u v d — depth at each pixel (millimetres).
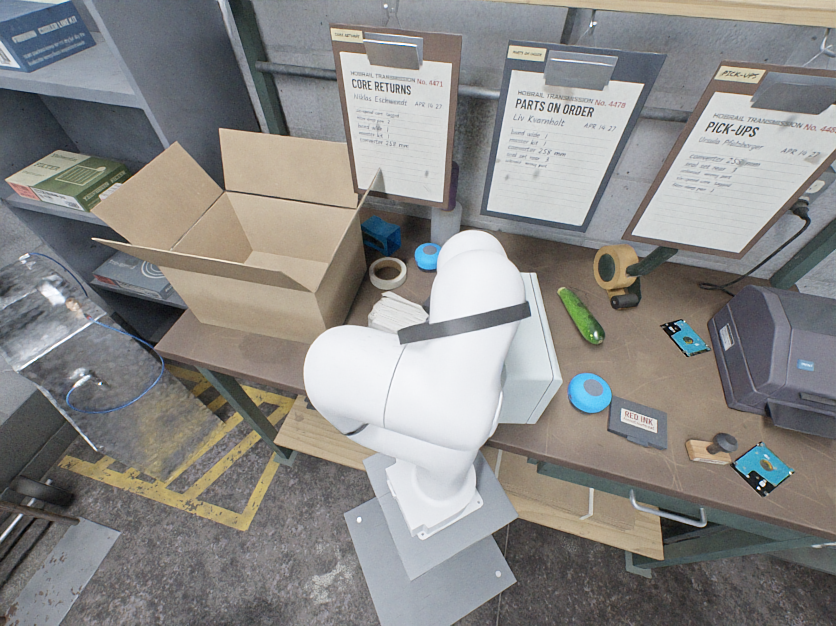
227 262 604
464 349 267
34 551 1406
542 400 682
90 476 1571
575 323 906
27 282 1114
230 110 994
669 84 776
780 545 840
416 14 803
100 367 1102
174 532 1446
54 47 870
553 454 741
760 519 697
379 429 461
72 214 1181
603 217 1046
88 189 1158
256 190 923
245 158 896
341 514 1487
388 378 280
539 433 767
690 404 808
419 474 547
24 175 1194
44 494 1381
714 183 636
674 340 903
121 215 735
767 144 573
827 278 1005
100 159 1255
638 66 543
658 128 843
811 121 537
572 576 1365
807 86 493
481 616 1294
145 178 782
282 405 1770
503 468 1292
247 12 853
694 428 775
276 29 902
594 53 546
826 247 894
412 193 819
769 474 713
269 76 971
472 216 1163
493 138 680
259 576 1361
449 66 609
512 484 1260
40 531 1447
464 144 994
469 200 1122
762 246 986
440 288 285
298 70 894
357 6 820
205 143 939
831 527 664
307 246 1030
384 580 1345
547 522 1271
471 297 269
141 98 767
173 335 914
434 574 1357
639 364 869
